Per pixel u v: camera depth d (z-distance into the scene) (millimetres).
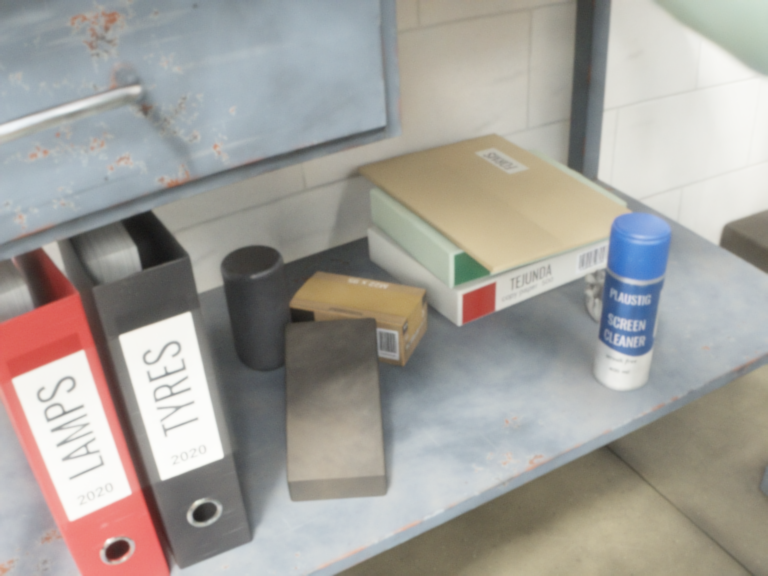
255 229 1221
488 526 1285
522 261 1006
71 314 615
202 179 522
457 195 1130
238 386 1039
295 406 900
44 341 616
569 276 1157
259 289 959
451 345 1073
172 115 477
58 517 716
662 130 1506
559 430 949
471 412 979
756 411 1437
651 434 1410
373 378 907
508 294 1113
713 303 1116
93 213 499
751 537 1235
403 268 1159
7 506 913
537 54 1272
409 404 995
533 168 1186
